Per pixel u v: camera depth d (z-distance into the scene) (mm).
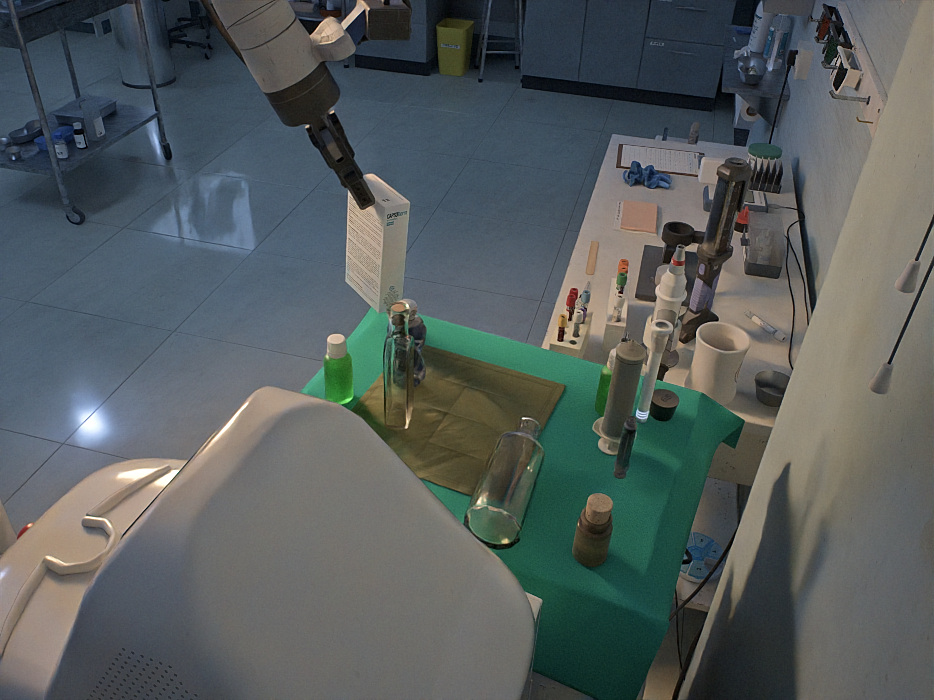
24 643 593
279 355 2771
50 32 3190
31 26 3092
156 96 3841
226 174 3901
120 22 4585
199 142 4197
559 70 4867
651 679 1849
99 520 683
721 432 995
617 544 813
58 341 2789
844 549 719
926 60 750
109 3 3484
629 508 852
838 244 955
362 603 554
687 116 4756
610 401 879
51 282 3086
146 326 2878
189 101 4662
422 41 4986
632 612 752
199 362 2724
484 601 639
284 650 496
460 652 601
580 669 829
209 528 494
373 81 5050
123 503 706
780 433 1079
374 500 597
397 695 548
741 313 1626
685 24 4539
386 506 604
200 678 474
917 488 580
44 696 559
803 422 961
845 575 703
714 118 4747
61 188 3346
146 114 3843
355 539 570
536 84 5012
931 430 575
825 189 1828
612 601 757
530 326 2965
